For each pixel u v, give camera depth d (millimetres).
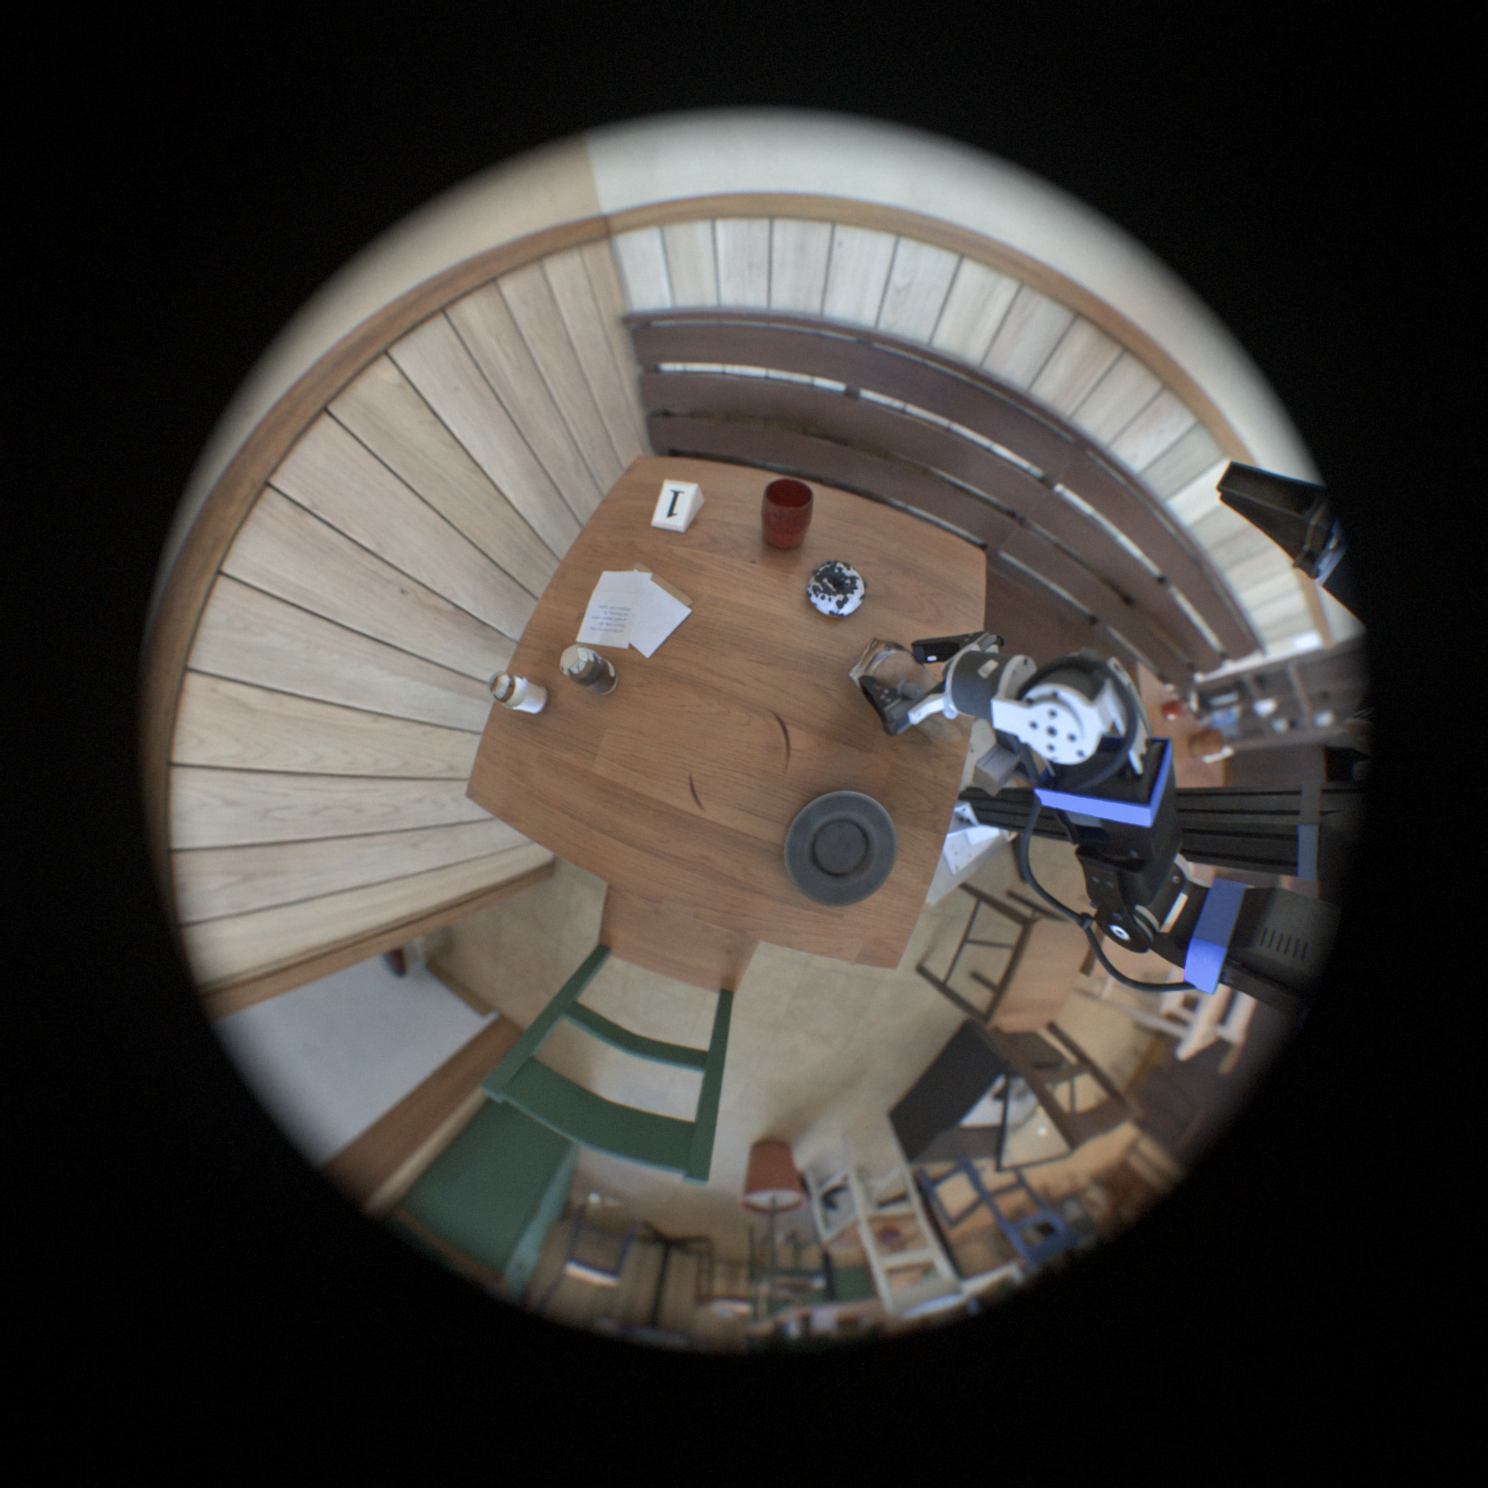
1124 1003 839
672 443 703
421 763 428
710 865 343
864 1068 894
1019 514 549
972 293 180
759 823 351
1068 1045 410
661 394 554
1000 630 710
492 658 556
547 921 1000
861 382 432
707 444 690
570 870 1035
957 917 1002
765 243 191
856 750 363
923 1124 653
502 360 231
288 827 163
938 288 198
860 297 266
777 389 500
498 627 544
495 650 558
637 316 337
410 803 411
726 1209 675
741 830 350
